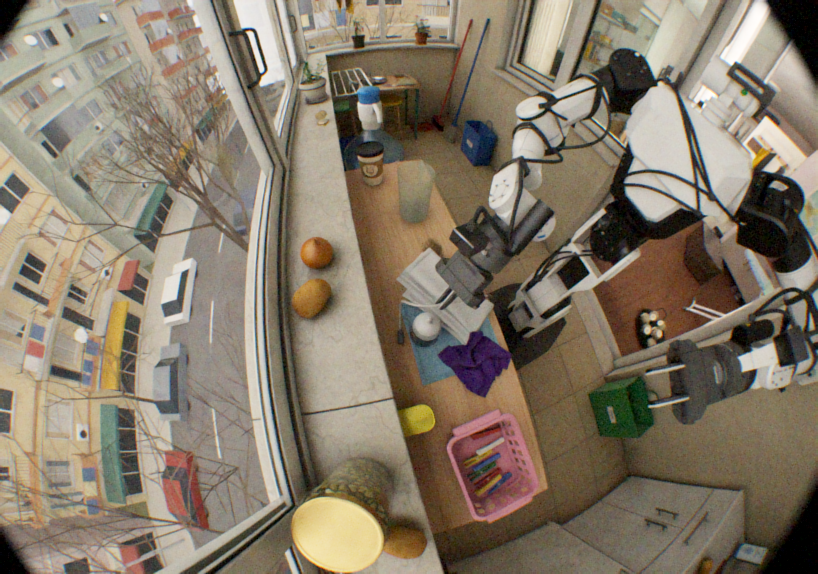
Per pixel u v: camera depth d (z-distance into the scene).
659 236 0.350
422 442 0.490
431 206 0.794
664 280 1.539
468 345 0.573
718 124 0.135
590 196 1.118
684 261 1.629
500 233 0.332
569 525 0.747
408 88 1.744
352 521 0.172
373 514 0.179
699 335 0.618
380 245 0.726
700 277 1.469
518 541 0.755
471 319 0.585
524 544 0.712
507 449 0.467
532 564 0.546
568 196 1.299
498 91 1.544
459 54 1.653
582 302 1.472
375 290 0.662
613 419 0.953
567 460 1.021
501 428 0.488
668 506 0.418
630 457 0.906
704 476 0.371
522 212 0.362
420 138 2.324
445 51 1.802
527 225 0.343
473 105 1.979
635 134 0.286
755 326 0.115
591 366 1.271
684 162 0.213
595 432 1.073
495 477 0.429
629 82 0.250
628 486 0.760
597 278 0.567
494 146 1.931
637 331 1.335
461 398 0.534
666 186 0.271
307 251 0.472
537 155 0.389
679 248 1.727
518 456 0.429
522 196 0.350
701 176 0.188
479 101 1.857
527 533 0.830
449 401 0.532
